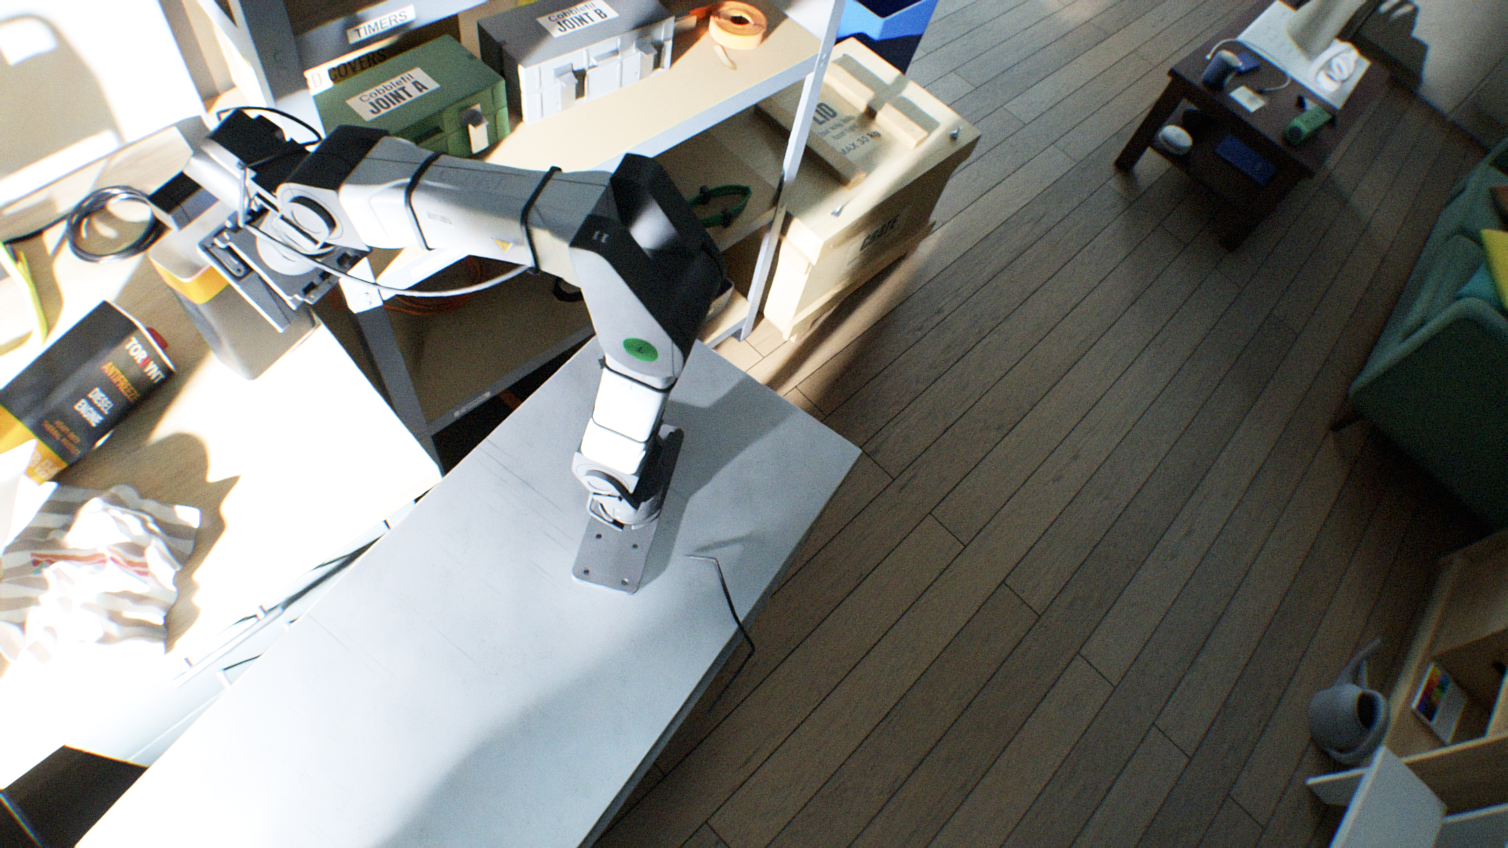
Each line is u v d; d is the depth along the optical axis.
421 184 0.523
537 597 0.810
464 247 0.545
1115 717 1.751
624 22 1.176
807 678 1.695
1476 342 1.825
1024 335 2.301
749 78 1.307
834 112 2.008
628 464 0.727
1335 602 1.997
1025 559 1.925
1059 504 2.022
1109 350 2.325
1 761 0.653
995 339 2.275
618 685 0.778
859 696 1.692
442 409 1.322
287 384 0.915
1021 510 1.995
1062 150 2.784
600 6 1.187
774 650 1.715
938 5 3.149
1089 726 1.731
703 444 0.932
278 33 0.670
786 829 1.532
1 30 0.839
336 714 0.720
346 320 1.380
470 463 0.874
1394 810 1.468
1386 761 1.524
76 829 1.297
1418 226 2.971
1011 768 1.659
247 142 0.559
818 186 1.859
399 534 0.820
